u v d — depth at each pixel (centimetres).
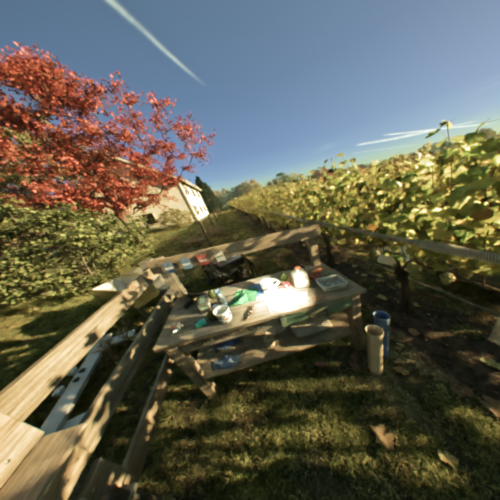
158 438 109.3
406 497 73.2
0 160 837.7
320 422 101.8
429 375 113.9
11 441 44.3
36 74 610.8
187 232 1075.7
